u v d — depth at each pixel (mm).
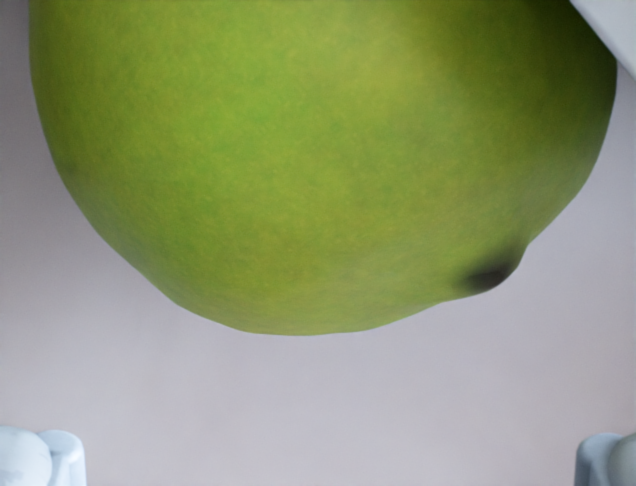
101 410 268
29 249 259
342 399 267
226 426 268
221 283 197
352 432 269
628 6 150
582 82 194
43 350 264
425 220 190
